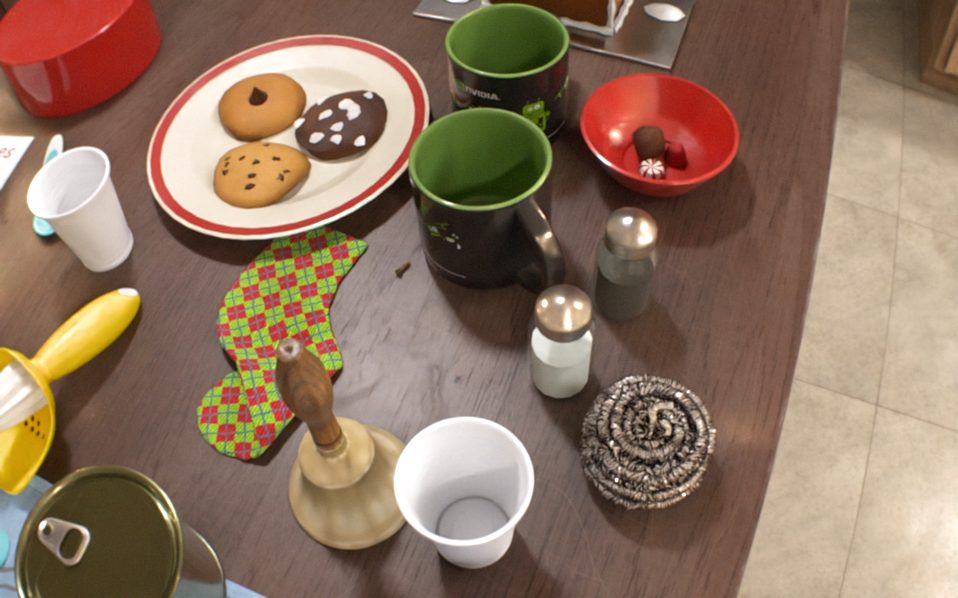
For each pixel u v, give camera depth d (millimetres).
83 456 524
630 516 482
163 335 573
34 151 698
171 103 712
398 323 565
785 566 1182
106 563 402
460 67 572
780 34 716
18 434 530
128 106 717
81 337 531
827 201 1562
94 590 394
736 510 478
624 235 490
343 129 643
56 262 619
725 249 582
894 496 1224
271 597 467
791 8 739
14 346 577
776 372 526
